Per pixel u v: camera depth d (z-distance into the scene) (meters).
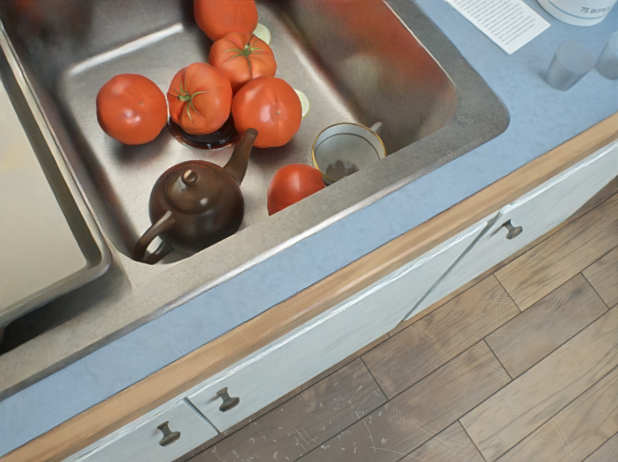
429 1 0.601
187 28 0.789
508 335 1.417
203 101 0.668
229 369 0.617
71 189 0.447
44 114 0.502
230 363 0.459
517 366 1.387
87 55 0.741
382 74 0.658
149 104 0.671
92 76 0.749
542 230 1.305
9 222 0.456
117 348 0.430
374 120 0.721
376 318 0.950
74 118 0.718
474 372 1.373
